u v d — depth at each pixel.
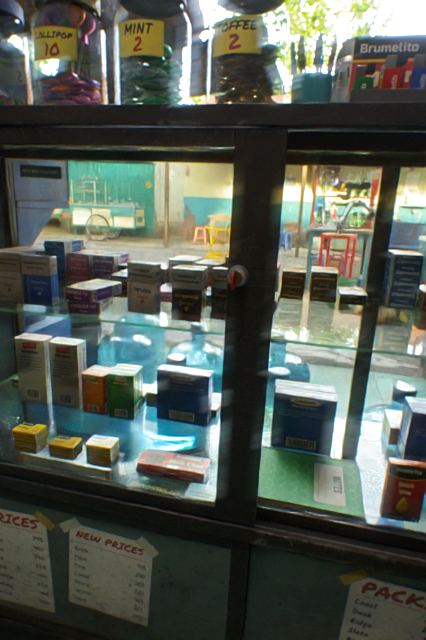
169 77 0.629
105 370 0.982
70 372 0.976
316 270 0.869
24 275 0.723
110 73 1.336
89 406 0.978
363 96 0.495
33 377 1.005
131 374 0.936
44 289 0.722
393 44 0.539
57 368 0.981
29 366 0.999
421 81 0.491
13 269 0.730
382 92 0.489
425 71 0.488
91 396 0.969
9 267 0.732
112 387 0.945
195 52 1.370
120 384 0.939
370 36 0.542
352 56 0.553
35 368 0.997
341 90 0.593
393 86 0.499
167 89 0.597
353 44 0.549
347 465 0.795
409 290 0.818
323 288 0.854
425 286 0.872
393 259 0.813
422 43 0.531
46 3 0.593
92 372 0.967
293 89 0.693
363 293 0.861
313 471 0.771
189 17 1.239
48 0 0.596
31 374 1.003
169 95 0.594
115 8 1.326
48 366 1.006
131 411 0.952
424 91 0.480
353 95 0.497
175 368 0.948
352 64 0.555
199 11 1.259
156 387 1.043
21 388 1.019
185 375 0.925
